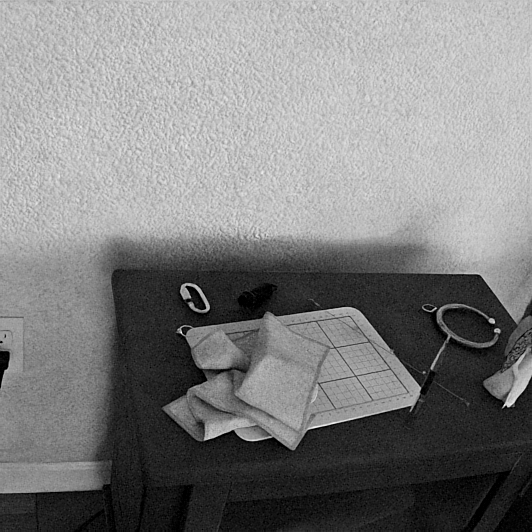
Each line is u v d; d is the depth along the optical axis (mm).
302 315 916
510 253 1242
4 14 804
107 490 1155
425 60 979
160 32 868
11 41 826
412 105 1017
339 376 836
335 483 776
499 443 799
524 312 1346
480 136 1078
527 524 1298
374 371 855
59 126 907
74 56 858
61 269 1035
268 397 747
